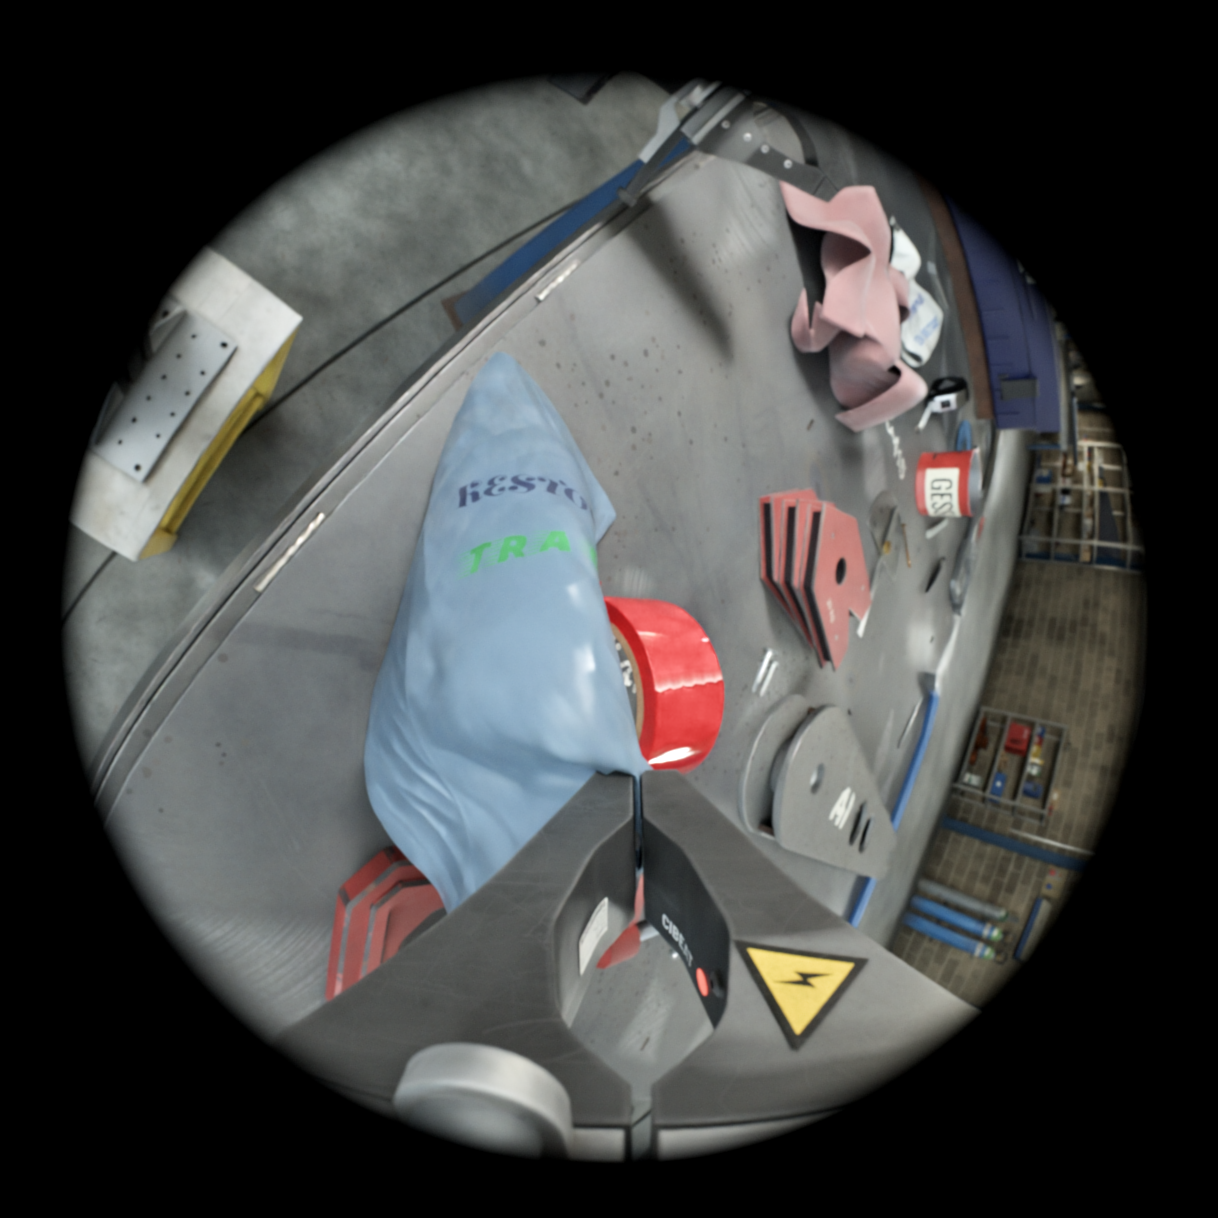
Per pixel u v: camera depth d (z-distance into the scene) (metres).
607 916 0.090
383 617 0.212
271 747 0.187
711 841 0.085
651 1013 0.412
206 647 0.170
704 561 0.361
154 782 0.158
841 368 0.423
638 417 0.296
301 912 0.201
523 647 0.126
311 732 0.197
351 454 0.196
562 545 0.146
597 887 0.086
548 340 0.246
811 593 0.398
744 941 0.061
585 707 0.114
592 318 0.263
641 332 0.288
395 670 0.157
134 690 0.205
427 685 0.141
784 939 0.061
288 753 0.192
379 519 0.205
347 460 0.196
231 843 0.179
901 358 0.596
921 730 0.928
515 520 0.156
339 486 0.195
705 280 0.320
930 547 0.783
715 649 0.387
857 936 0.060
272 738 0.187
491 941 0.063
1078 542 8.106
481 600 0.141
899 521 0.646
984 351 0.833
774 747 0.465
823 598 0.400
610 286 0.267
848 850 0.571
